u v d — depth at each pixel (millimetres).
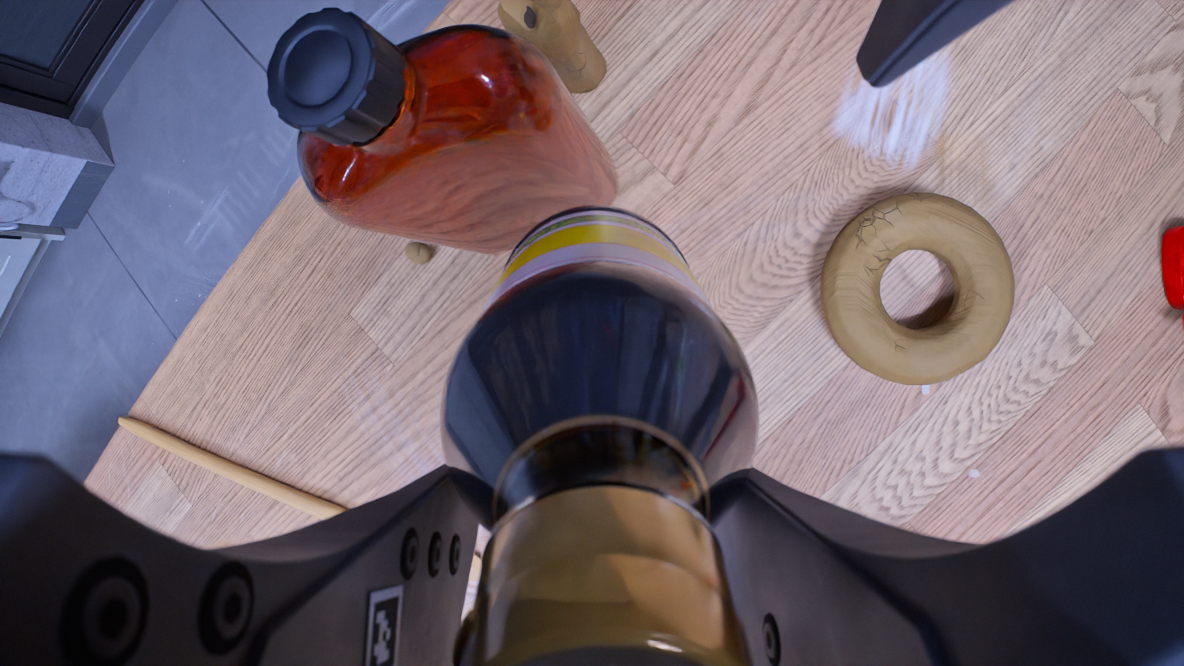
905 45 72
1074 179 295
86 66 1246
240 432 398
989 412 313
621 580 54
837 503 331
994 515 315
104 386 1398
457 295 362
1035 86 296
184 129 1303
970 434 315
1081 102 291
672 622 51
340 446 384
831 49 315
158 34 1305
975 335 286
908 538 71
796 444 333
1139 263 291
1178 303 280
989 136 303
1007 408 311
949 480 319
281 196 1264
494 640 52
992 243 284
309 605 58
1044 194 299
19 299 1447
